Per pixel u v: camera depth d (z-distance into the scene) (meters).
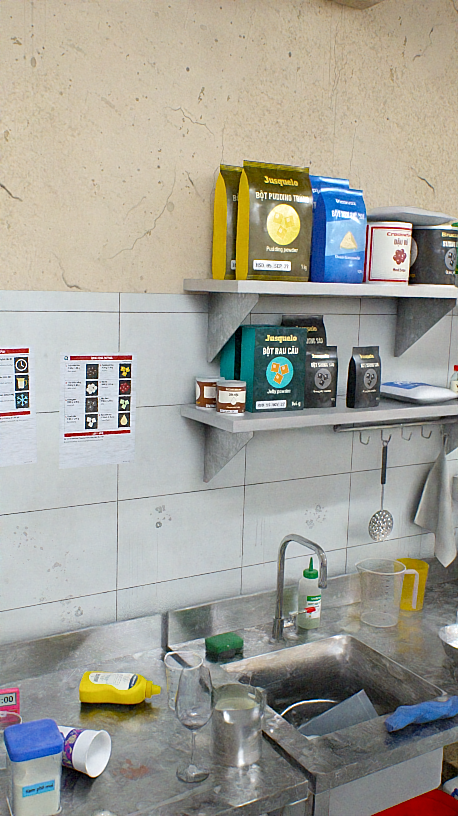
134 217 2.030
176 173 2.072
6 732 1.522
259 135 2.182
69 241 1.952
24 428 1.959
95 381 2.037
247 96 2.145
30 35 1.832
